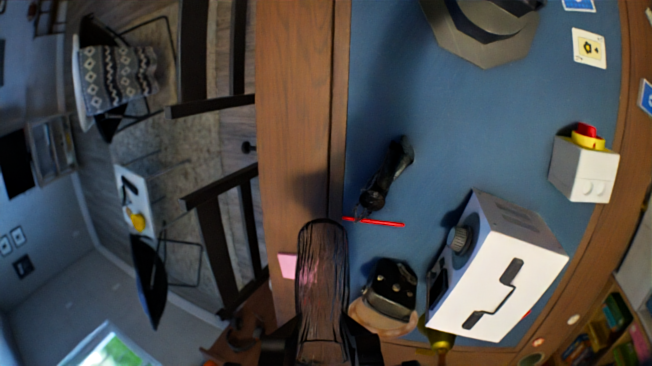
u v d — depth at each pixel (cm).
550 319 46.9
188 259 205.1
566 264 41.5
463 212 45.8
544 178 38.4
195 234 188.6
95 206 260.0
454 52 36.2
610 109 28.7
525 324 49.7
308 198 54.9
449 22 34.6
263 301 145.0
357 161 48.9
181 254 206.6
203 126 150.0
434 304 40.5
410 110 42.7
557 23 28.1
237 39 56.2
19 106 144.4
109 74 85.6
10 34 92.7
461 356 59.5
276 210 58.6
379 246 53.9
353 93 44.6
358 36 40.7
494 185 42.3
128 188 130.6
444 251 48.7
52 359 104.9
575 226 38.5
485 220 34.6
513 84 35.4
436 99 40.7
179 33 41.7
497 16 26.3
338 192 52.3
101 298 212.0
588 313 109.7
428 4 34.5
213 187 59.4
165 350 179.6
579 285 41.4
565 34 28.2
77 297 197.5
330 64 44.0
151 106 158.1
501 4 24.5
